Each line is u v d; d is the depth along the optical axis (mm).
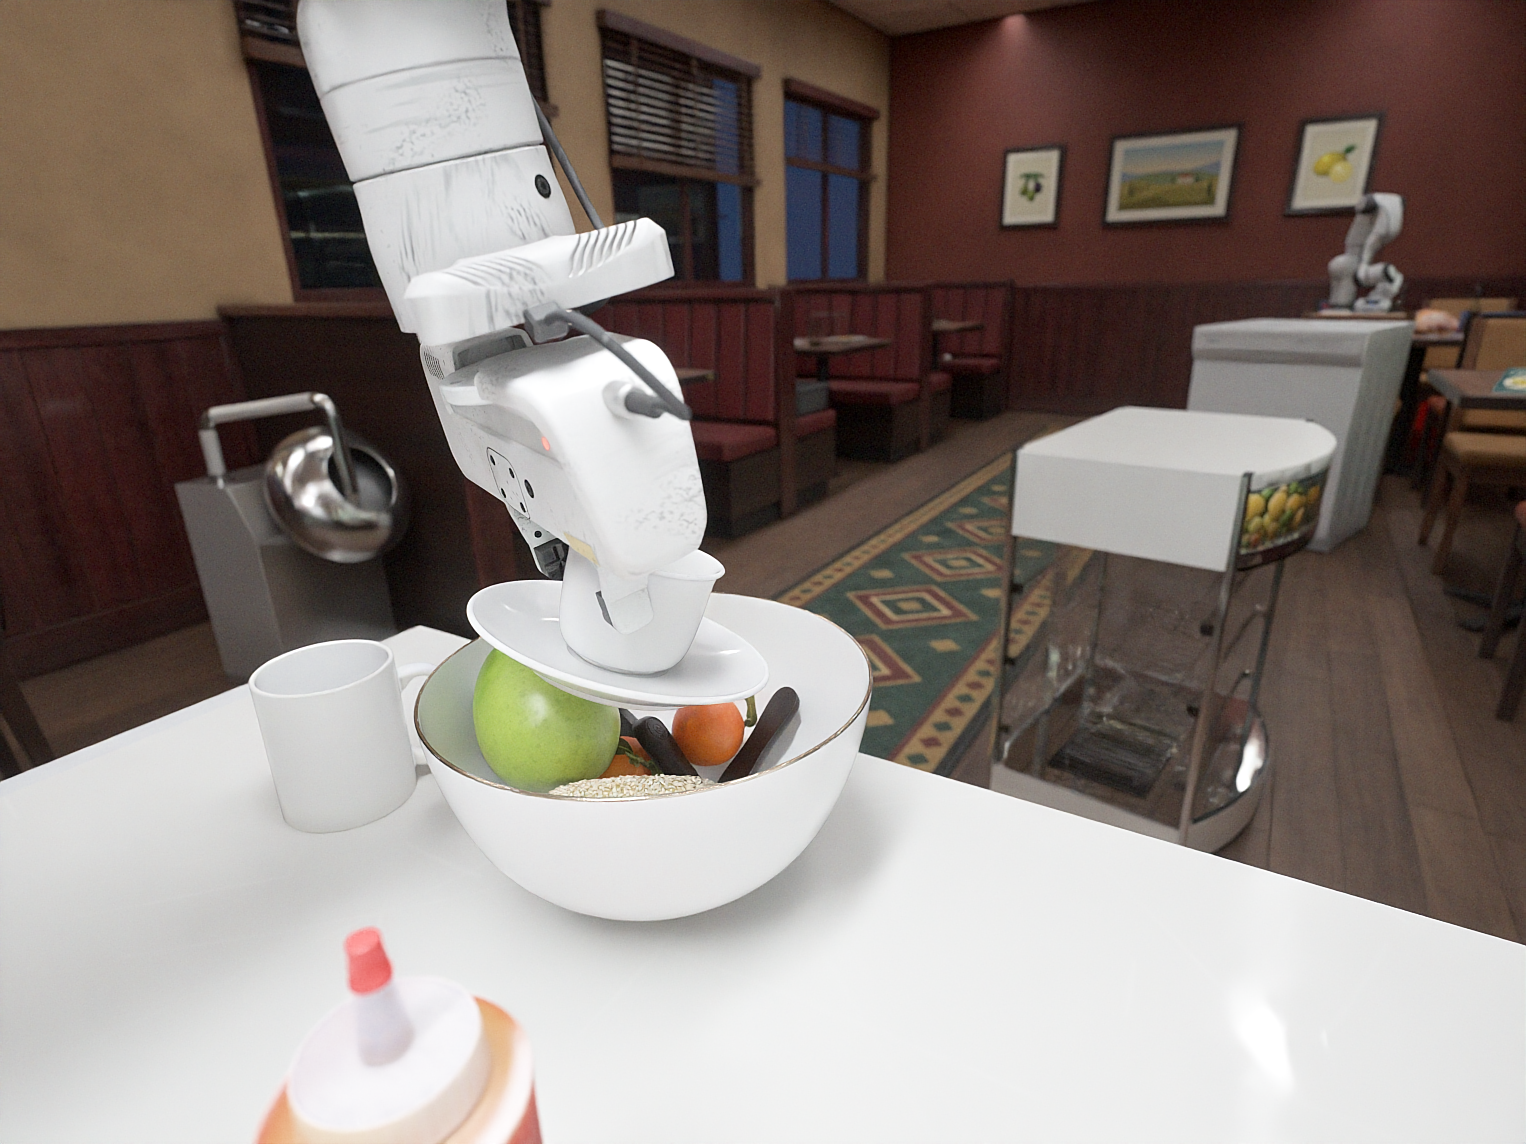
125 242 2557
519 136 286
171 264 2670
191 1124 337
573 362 276
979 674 2397
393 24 255
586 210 326
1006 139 6427
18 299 2364
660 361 279
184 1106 344
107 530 2630
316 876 477
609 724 448
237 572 2300
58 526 2521
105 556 2637
